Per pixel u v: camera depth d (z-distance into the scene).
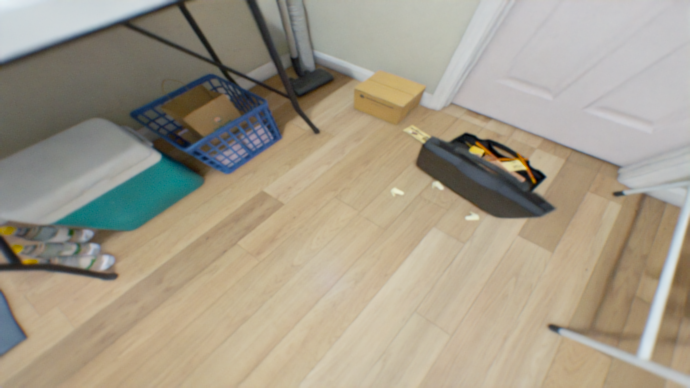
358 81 1.265
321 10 1.032
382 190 0.920
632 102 0.754
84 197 0.623
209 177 0.960
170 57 0.892
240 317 0.703
